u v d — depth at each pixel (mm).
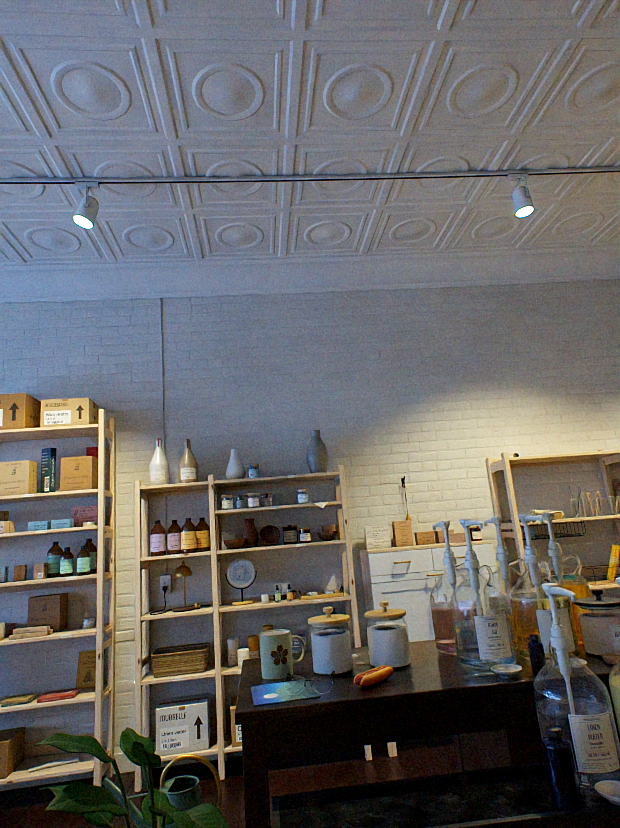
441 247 4035
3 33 2153
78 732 3382
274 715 1358
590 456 3859
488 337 4209
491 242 4042
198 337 4014
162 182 3025
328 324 4123
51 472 3540
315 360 4049
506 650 1533
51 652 3467
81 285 3971
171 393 3902
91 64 2309
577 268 4352
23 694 3384
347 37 2274
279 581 3674
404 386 4064
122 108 2540
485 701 1427
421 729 1400
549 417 4102
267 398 3953
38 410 3702
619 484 3772
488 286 4308
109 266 3890
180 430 3848
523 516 1687
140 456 3783
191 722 3188
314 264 4069
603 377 4211
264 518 3759
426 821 1136
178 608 3389
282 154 2928
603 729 1235
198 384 3933
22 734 3277
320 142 2851
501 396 4108
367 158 3017
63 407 3537
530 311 4289
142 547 3652
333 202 3384
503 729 1417
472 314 4241
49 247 3633
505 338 4218
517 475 3981
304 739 1372
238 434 3878
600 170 3267
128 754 1286
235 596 3630
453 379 4106
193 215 3390
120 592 3576
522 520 1692
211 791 2988
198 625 3570
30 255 3710
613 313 4344
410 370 4094
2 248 3608
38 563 3400
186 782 1620
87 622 3368
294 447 3888
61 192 3090
